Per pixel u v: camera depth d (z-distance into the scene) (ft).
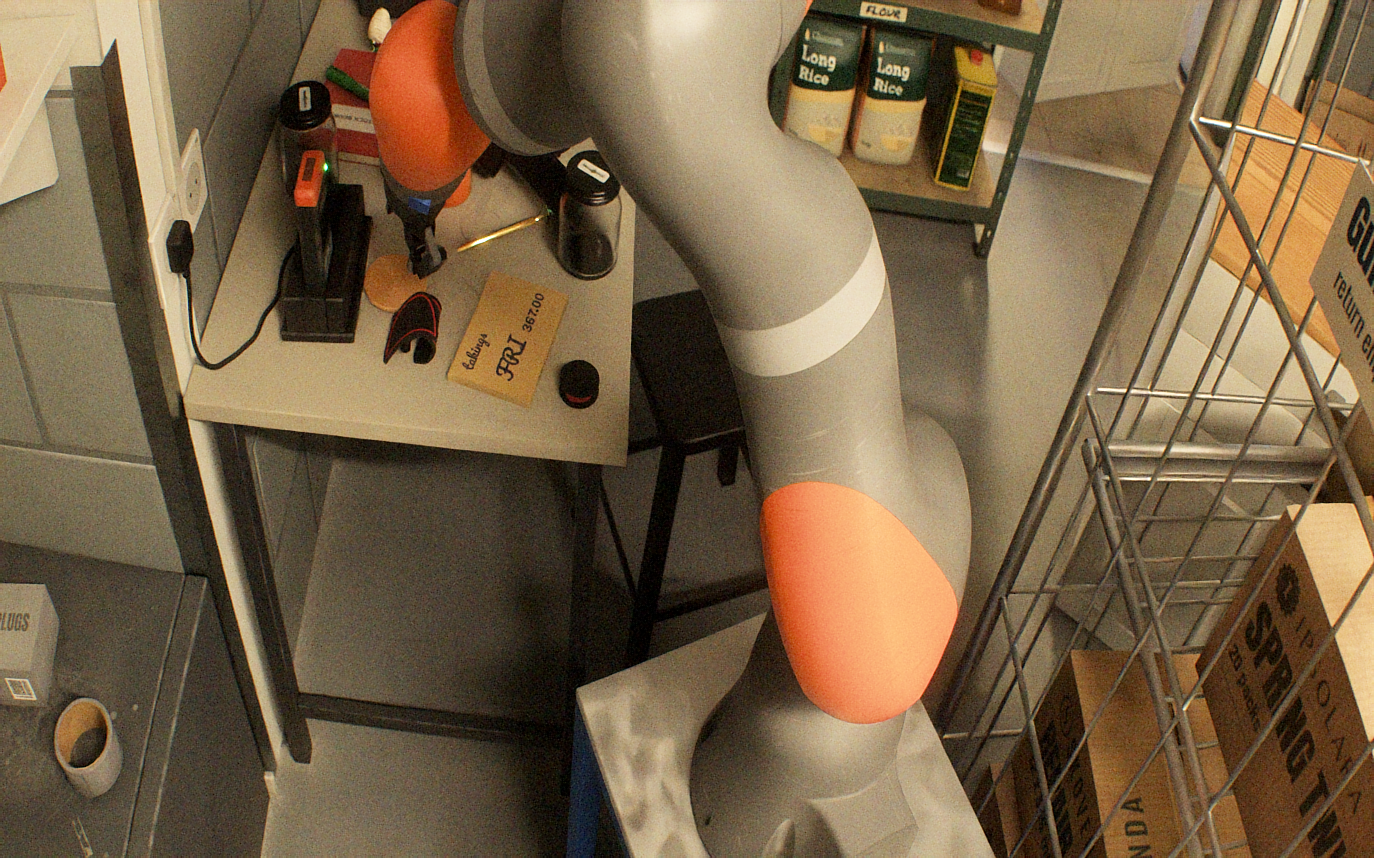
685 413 5.656
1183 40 11.275
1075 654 4.284
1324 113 9.234
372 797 5.937
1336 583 2.733
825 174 2.483
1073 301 9.146
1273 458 3.979
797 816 3.482
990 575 7.391
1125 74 11.187
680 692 4.140
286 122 4.639
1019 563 4.293
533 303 4.657
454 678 6.436
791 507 2.718
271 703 5.796
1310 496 2.467
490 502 7.183
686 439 5.564
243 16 4.548
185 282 4.136
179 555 4.584
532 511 7.190
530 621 6.730
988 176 9.213
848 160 9.029
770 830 3.561
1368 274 2.205
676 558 7.139
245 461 4.535
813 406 2.609
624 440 4.354
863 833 3.360
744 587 6.407
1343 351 2.312
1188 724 3.012
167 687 4.314
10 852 3.730
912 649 2.780
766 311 2.501
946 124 8.719
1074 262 9.451
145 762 4.108
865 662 2.752
